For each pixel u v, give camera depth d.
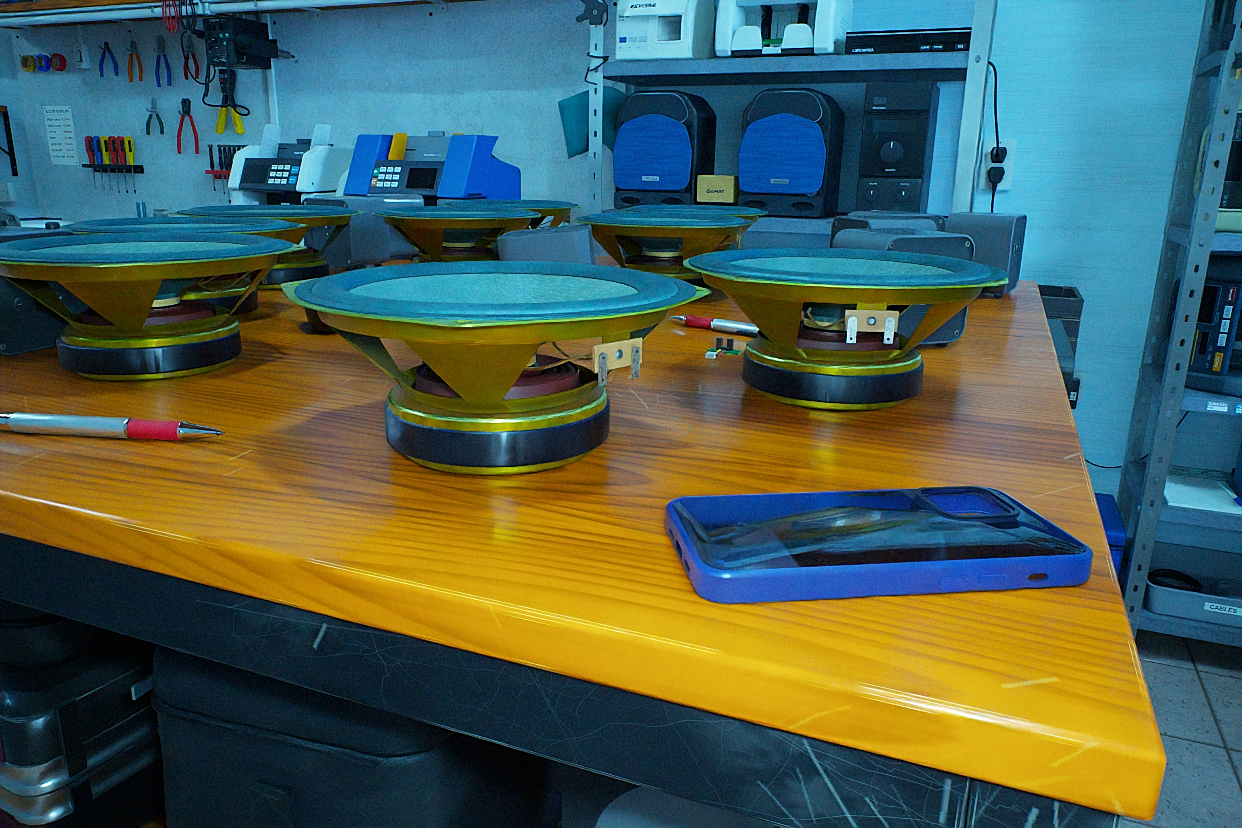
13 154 3.494
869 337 0.574
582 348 0.732
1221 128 1.706
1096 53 2.042
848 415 0.548
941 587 0.317
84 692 0.644
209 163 3.103
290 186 2.211
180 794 0.534
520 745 0.326
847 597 0.315
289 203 2.339
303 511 0.386
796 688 0.270
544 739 0.321
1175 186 2.008
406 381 0.474
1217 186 1.731
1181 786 1.606
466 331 0.374
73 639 0.656
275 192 2.227
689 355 0.712
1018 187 2.170
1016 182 2.169
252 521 0.374
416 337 0.379
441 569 0.333
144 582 0.387
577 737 0.315
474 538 0.361
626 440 0.491
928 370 0.673
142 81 3.107
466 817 0.520
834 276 0.499
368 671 0.347
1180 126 2.015
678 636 0.289
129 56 3.100
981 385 0.629
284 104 2.921
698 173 2.205
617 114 2.215
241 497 0.400
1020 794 0.257
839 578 0.312
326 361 0.671
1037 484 0.433
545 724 0.319
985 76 2.034
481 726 0.331
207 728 0.513
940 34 1.902
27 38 3.292
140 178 3.245
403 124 2.767
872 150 1.978
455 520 0.379
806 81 2.284
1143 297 2.125
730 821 0.483
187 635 0.385
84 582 0.404
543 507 0.394
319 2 2.476
